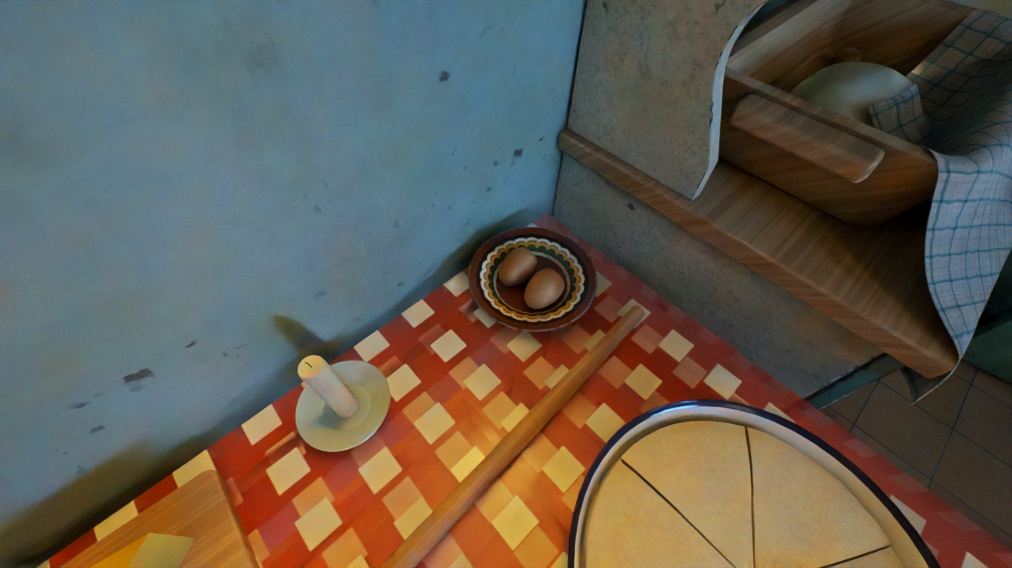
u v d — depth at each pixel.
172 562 0.351
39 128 0.219
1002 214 0.426
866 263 0.430
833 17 0.634
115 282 0.290
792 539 0.355
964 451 1.163
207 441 0.456
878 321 0.389
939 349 0.372
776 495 0.374
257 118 0.289
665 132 0.457
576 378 0.456
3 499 0.332
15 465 0.322
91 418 0.342
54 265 0.260
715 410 0.422
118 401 0.349
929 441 1.178
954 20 0.556
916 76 0.567
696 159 0.447
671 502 0.369
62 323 0.283
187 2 0.228
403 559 0.357
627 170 0.514
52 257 0.257
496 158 0.505
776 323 0.489
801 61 0.638
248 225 0.333
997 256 0.418
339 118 0.331
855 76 0.465
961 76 0.548
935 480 1.118
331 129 0.332
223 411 0.444
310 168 0.340
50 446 0.332
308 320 0.449
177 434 0.418
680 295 0.582
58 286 0.268
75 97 0.221
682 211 0.482
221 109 0.271
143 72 0.233
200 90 0.257
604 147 0.534
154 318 0.326
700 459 0.390
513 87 0.449
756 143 0.475
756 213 0.472
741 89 0.446
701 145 0.434
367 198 0.402
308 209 0.363
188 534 0.372
